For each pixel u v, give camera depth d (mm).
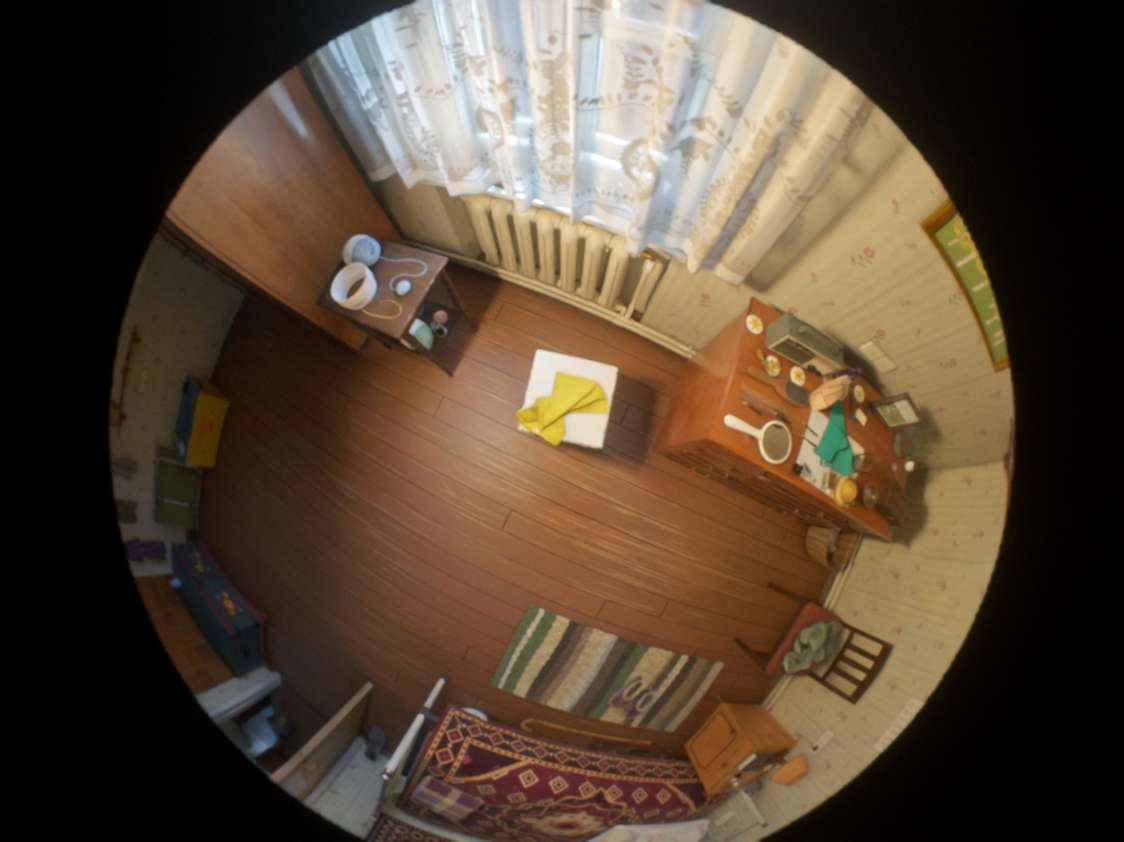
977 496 574
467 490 1730
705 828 698
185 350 1314
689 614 1667
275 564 1664
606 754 1318
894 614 940
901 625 836
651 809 895
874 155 250
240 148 311
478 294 1831
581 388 1348
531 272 1613
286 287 973
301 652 1597
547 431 1335
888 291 574
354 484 1727
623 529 1715
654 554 1702
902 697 448
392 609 1660
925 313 500
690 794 970
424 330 1466
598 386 1342
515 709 1600
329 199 922
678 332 1568
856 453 882
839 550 1548
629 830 777
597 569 1695
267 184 573
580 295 1666
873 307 675
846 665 1078
